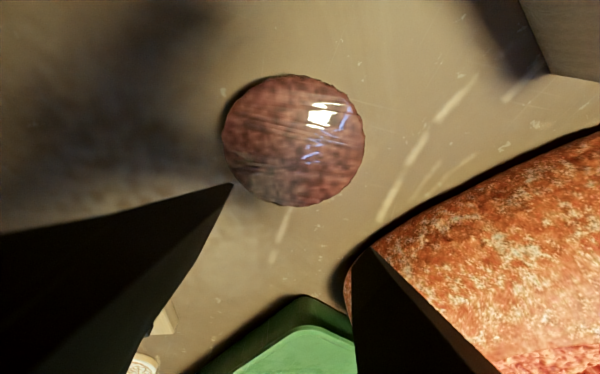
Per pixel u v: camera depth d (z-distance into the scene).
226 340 0.308
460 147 0.188
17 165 0.179
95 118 0.165
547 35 0.142
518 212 0.163
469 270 0.161
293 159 0.162
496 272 0.154
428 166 0.195
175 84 0.157
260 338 0.268
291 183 0.170
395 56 0.154
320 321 0.244
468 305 0.156
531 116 0.178
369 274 0.072
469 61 0.158
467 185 0.206
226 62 0.152
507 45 0.154
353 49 0.151
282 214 0.213
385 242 0.212
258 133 0.153
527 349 0.144
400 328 0.057
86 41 0.143
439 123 0.178
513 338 0.146
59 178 0.186
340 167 0.166
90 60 0.148
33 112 0.161
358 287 0.074
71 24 0.138
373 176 0.198
